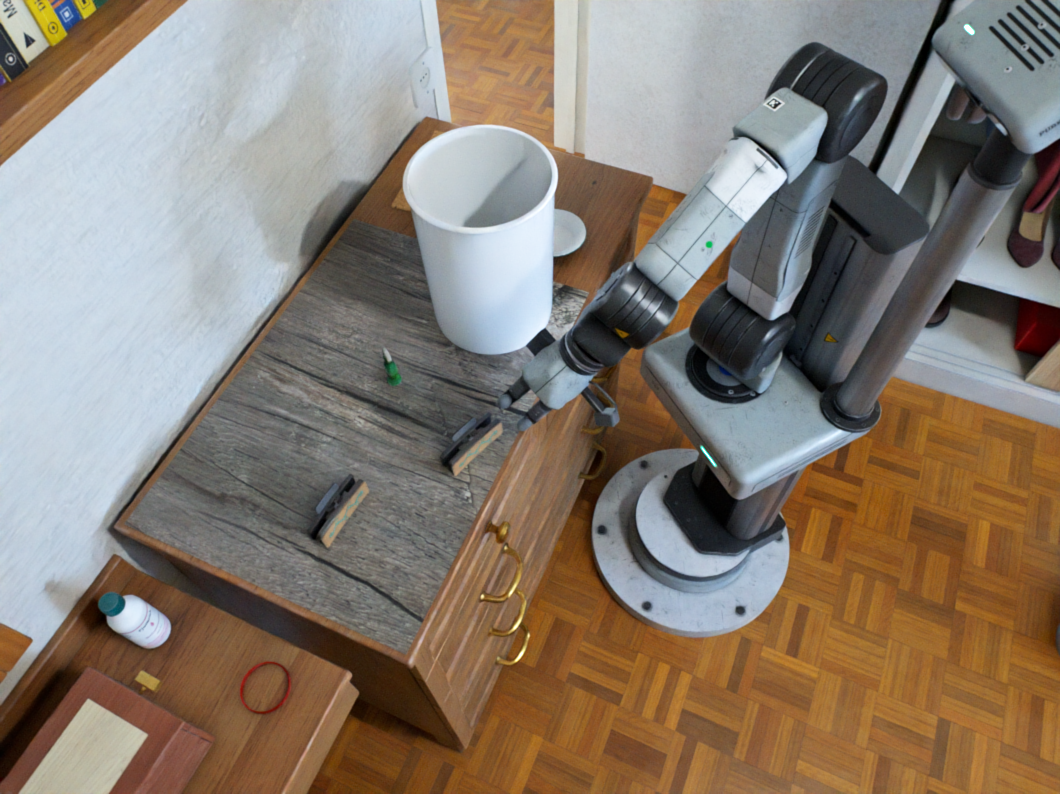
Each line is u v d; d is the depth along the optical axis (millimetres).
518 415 1130
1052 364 1985
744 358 1124
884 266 1032
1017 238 1956
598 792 1670
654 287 830
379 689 1398
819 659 1800
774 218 961
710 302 1147
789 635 1831
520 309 1109
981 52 700
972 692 1750
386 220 1353
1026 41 676
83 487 1019
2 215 790
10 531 932
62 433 956
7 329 838
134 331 1012
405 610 983
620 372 2246
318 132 1239
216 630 1100
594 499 2036
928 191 2090
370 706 1780
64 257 875
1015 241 1953
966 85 711
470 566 1157
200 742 984
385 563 1017
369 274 1286
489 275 1028
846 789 1656
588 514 2014
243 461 1106
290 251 1275
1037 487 2009
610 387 1842
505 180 1129
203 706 1046
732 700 1759
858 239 1030
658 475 1911
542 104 2901
